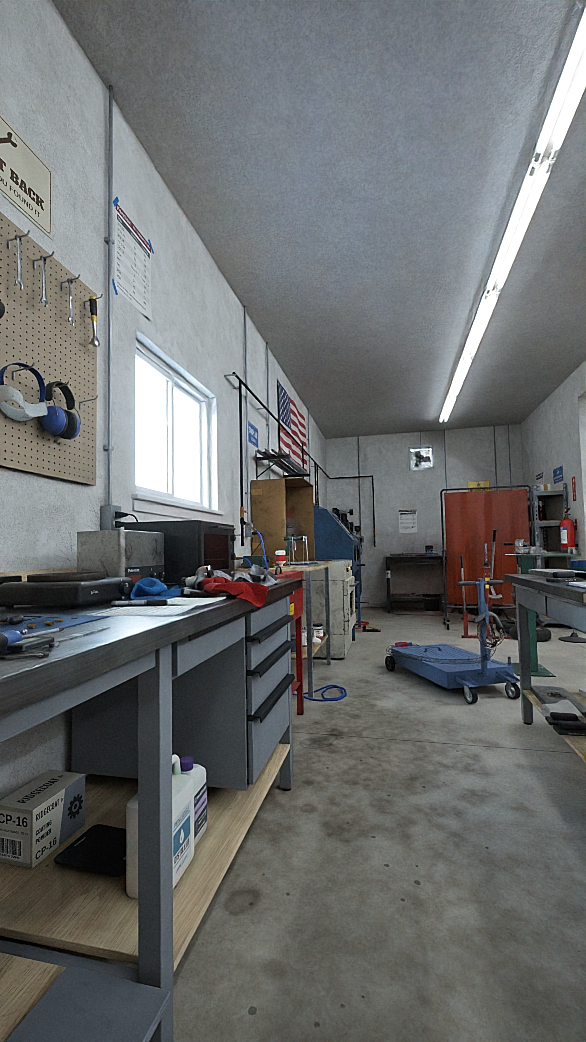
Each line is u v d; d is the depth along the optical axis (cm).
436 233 292.2
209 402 312.0
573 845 153.6
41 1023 77.2
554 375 540.4
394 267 326.7
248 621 146.0
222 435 319.9
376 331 422.3
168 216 250.1
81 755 156.2
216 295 317.3
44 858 122.6
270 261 317.1
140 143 223.4
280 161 235.8
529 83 198.6
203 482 306.2
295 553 415.7
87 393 174.3
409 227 286.2
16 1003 83.0
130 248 210.5
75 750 156.8
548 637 478.5
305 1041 93.9
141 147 224.2
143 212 224.1
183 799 116.6
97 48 181.5
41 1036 75.1
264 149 228.6
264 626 160.4
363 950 115.0
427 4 169.0
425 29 177.1
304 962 112.0
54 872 117.1
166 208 248.1
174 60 186.5
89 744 155.7
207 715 146.4
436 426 757.2
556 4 169.8
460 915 125.3
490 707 286.9
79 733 156.8
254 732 145.5
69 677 56.9
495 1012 99.0
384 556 739.6
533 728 252.6
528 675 258.7
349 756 222.9
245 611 124.5
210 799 150.3
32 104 154.6
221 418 319.1
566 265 328.3
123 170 207.9
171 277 251.2
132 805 109.4
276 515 371.5
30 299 147.8
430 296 365.3
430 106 208.0
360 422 724.3
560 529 541.4
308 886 137.2
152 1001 80.6
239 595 123.1
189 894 108.7
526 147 230.4
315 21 173.7
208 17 171.7
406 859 148.3
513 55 187.1
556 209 273.4
